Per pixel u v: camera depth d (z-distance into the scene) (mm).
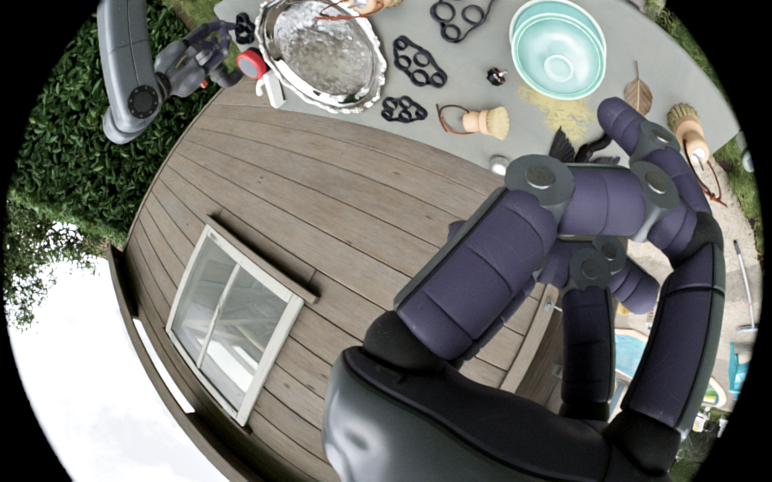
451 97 299
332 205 735
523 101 230
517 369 526
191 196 897
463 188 686
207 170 918
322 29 243
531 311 568
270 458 555
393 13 185
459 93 283
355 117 476
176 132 1344
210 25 170
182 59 149
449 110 330
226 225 797
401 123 427
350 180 748
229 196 833
